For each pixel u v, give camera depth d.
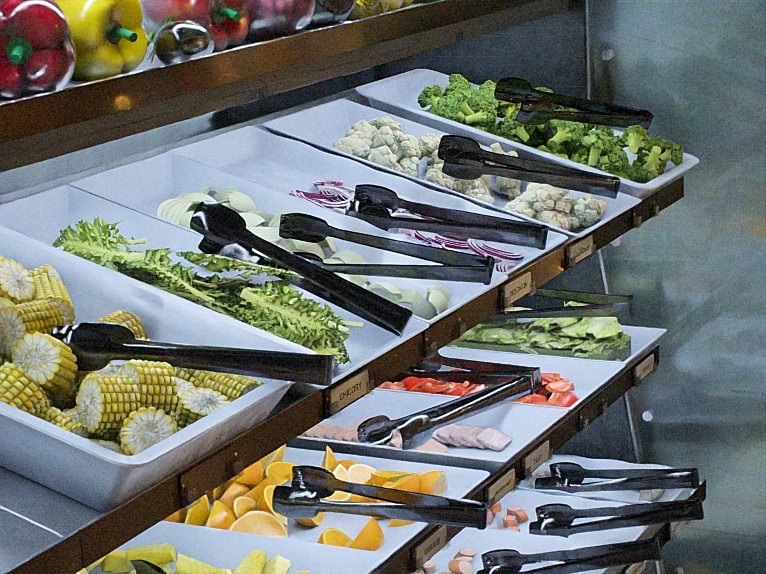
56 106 1.675
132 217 2.087
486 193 2.424
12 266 1.718
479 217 2.308
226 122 2.599
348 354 1.925
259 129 2.503
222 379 1.696
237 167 2.429
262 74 2.020
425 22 2.350
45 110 1.661
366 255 2.193
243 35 2.033
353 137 2.514
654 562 2.992
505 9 2.577
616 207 2.545
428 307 2.024
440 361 2.793
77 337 1.634
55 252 1.834
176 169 2.302
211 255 1.934
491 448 2.451
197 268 2.038
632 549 2.497
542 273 2.318
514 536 2.648
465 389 2.702
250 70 1.974
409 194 2.413
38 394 1.533
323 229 2.136
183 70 1.858
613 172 2.637
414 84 2.872
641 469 2.855
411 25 2.315
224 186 2.276
